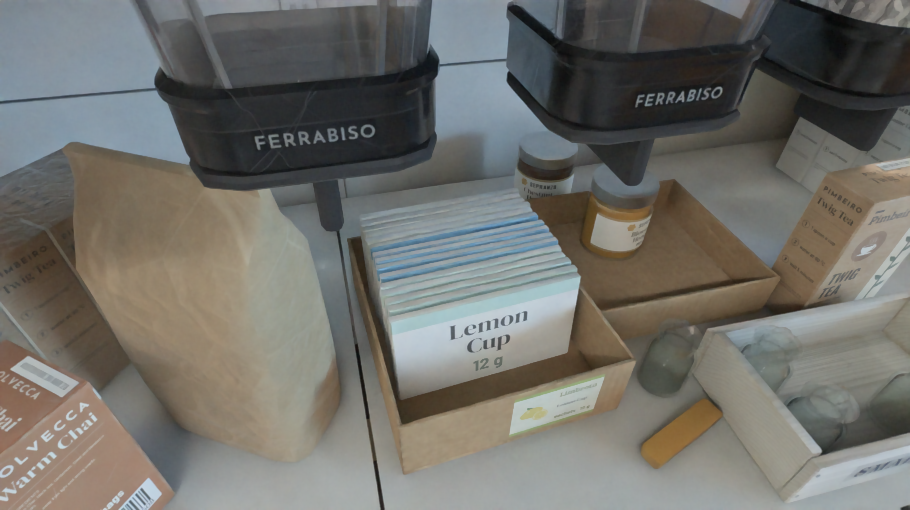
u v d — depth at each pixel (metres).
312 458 0.365
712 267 0.525
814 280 0.434
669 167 0.684
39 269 0.336
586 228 0.531
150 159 0.255
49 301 0.348
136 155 0.258
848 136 0.200
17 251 0.321
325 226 0.151
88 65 0.460
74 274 0.361
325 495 0.345
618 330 0.442
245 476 0.354
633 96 0.142
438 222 0.435
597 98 0.142
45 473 0.251
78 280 0.364
